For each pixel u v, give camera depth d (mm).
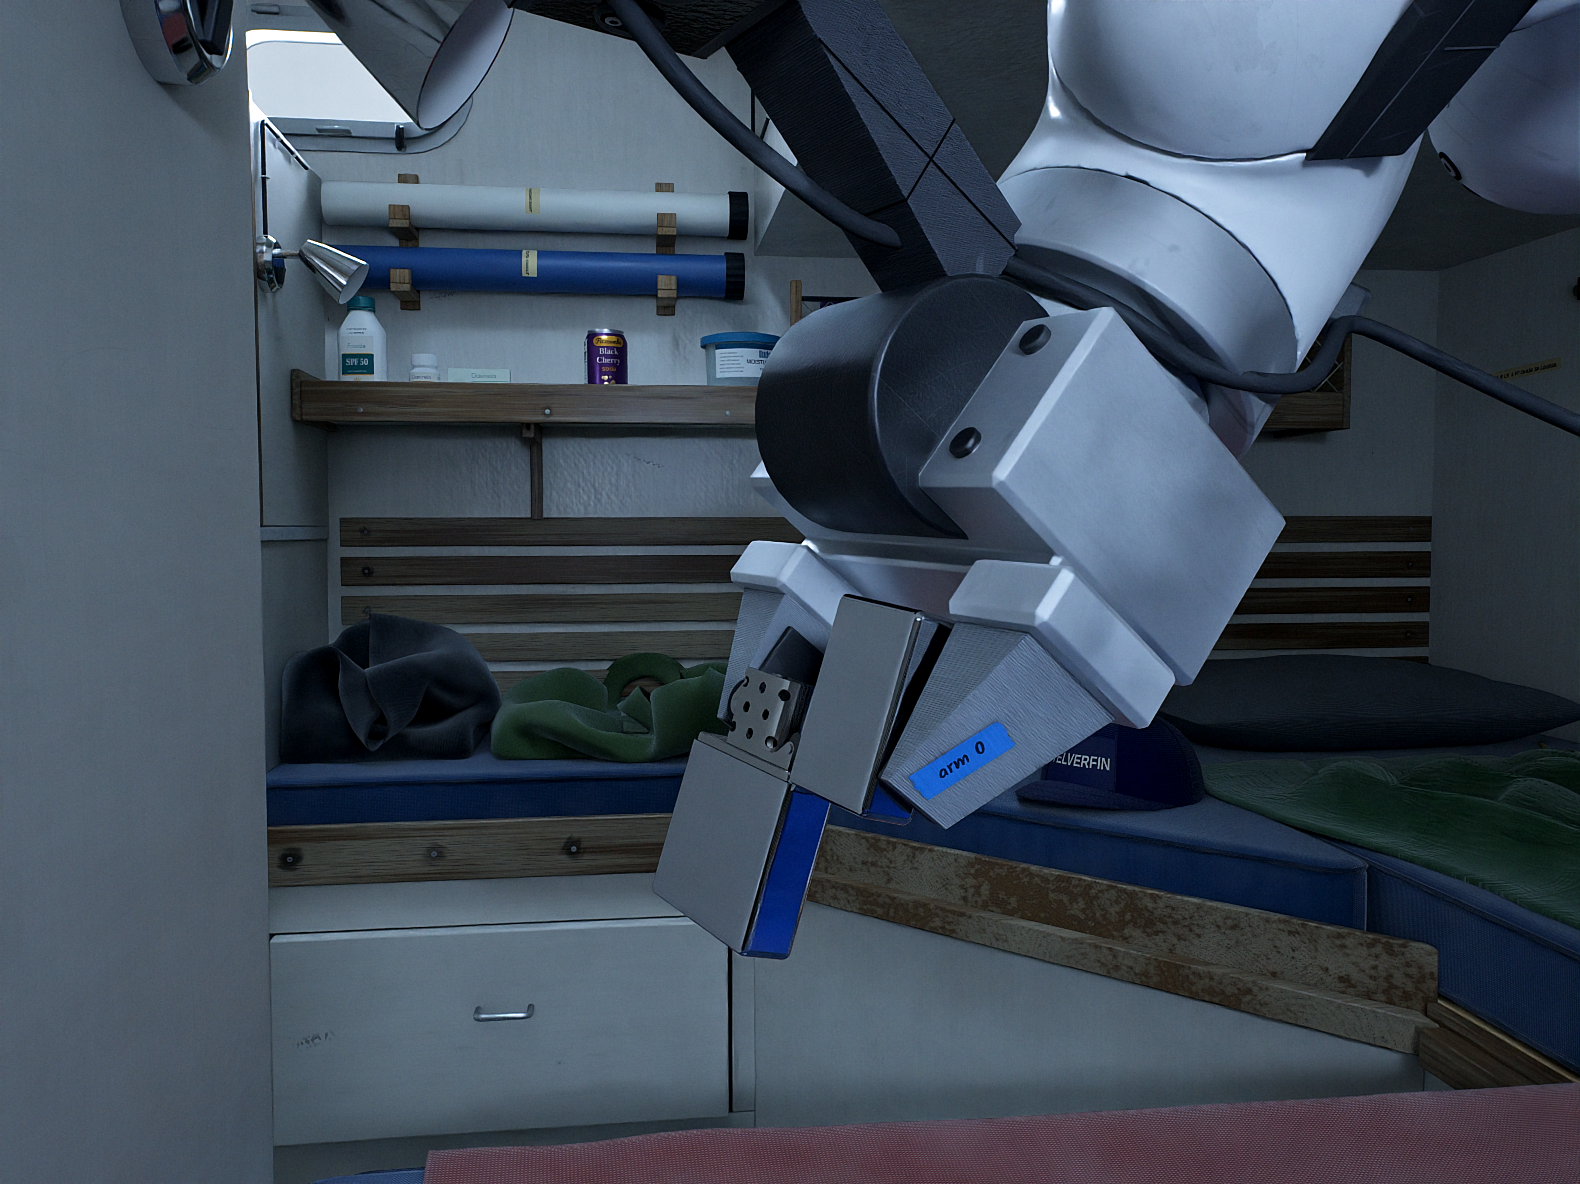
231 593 546
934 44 1142
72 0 397
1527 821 1087
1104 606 203
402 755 1633
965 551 235
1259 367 243
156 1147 458
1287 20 209
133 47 446
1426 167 1544
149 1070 451
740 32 228
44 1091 372
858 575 273
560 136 1976
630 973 1564
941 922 1373
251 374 578
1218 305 235
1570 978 921
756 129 1973
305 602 1826
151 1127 453
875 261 251
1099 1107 1293
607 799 1572
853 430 223
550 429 1996
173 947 475
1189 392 245
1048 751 214
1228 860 1200
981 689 206
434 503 1980
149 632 453
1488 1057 985
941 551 241
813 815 238
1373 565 2178
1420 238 1925
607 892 1573
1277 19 210
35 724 367
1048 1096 1331
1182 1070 1233
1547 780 1297
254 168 1587
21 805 358
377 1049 1529
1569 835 1051
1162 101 227
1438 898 1070
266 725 1627
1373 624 2183
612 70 1981
